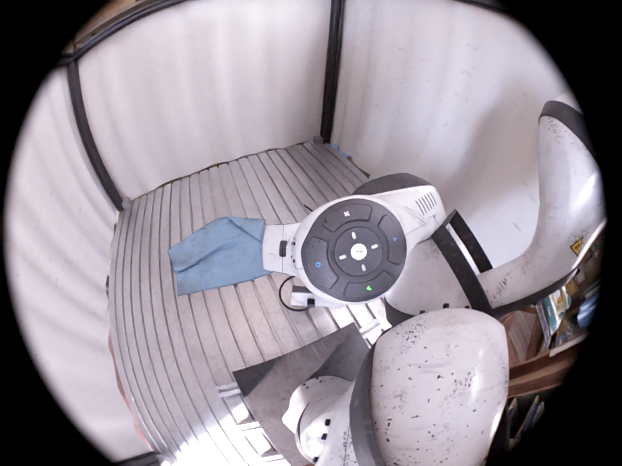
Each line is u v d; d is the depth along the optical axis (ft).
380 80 1.668
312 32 1.637
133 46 0.677
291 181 2.460
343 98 2.441
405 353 0.227
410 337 0.245
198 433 0.708
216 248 1.744
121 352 0.980
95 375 0.484
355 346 1.229
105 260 1.476
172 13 0.615
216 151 2.550
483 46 0.392
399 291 0.577
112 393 0.544
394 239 0.396
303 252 0.443
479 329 0.176
